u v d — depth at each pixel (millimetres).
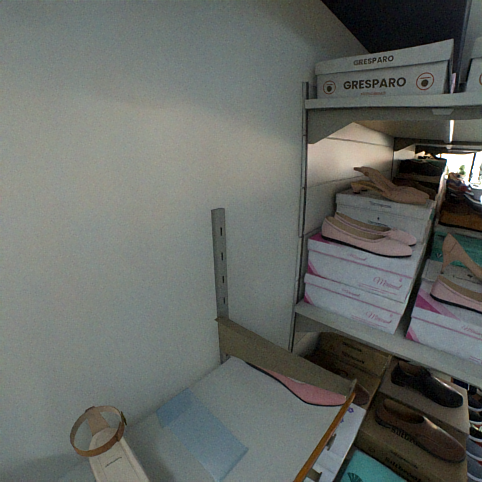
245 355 511
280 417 449
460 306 556
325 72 578
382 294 636
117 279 368
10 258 254
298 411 459
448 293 568
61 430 336
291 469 354
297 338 909
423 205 689
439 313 546
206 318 534
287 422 438
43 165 260
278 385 524
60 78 247
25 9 211
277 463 365
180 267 453
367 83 524
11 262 256
